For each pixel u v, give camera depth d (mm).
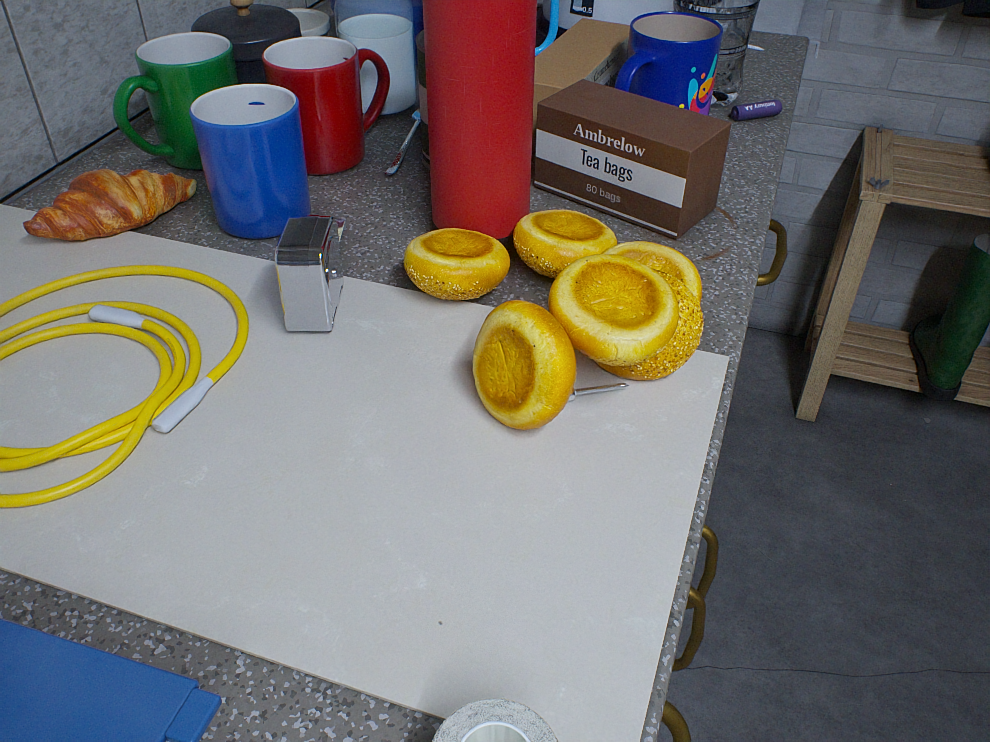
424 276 592
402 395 543
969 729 1339
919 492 1710
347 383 552
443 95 595
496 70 577
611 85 853
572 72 783
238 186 654
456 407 535
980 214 1484
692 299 541
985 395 1757
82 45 775
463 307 615
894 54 1650
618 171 689
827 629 1473
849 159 1795
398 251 676
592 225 642
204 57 782
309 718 384
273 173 654
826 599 1519
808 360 2022
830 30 1662
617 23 883
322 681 397
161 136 763
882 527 1643
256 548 452
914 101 1686
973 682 1399
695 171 660
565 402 491
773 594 1527
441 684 393
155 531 460
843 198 1850
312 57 773
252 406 535
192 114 638
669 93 771
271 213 673
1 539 456
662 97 775
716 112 875
